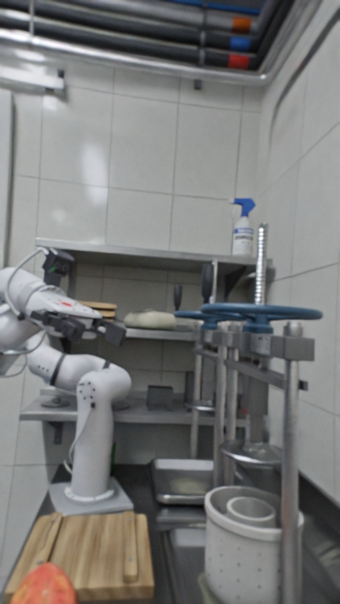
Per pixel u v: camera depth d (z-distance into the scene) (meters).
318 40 1.351
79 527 0.886
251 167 1.842
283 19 1.540
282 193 1.509
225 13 1.855
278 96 1.655
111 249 1.420
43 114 1.744
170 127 1.806
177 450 1.745
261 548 0.669
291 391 0.600
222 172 1.825
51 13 1.697
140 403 1.603
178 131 1.809
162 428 1.741
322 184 1.211
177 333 1.434
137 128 1.788
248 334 0.745
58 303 0.665
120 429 1.720
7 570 1.650
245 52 1.810
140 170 1.781
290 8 1.497
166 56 1.755
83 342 1.718
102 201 1.756
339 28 1.224
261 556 0.668
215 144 1.827
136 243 1.765
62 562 0.767
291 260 1.376
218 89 1.838
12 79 1.699
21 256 1.705
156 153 1.793
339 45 1.211
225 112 1.838
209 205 1.811
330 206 1.152
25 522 1.663
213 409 1.102
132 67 1.546
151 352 1.750
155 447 1.734
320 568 0.775
